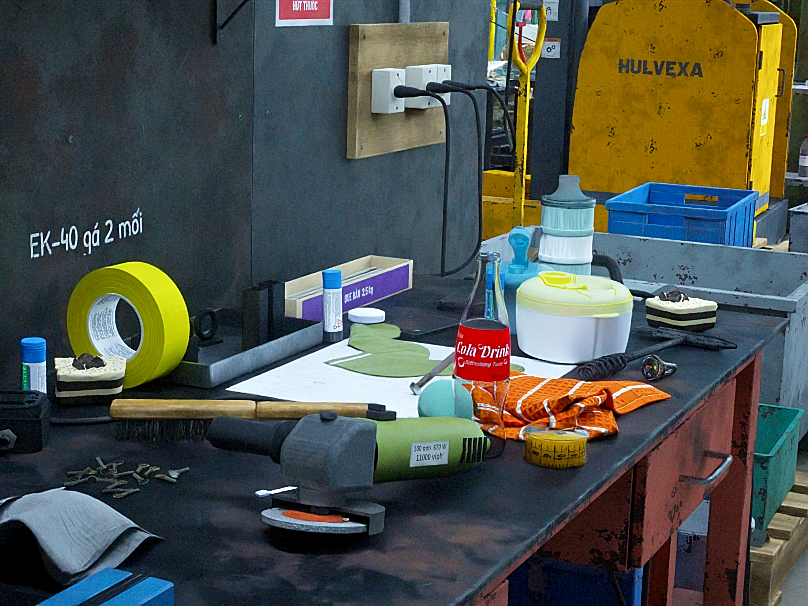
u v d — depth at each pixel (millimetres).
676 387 1886
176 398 1766
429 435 1427
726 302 3781
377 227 2715
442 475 1465
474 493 1473
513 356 2010
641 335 2159
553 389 1702
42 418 1554
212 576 1250
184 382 1818
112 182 1998
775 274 4399
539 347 1975
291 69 2379
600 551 1826
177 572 1256
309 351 2007
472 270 3133
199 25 2137
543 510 1431
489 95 8513
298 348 1990
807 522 3539
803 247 5010
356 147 2567
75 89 1906
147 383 1826
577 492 1485
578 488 1497
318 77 2459
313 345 2026
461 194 3036
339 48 2511
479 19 3015
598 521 1820
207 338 2008
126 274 1764
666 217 5261
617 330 1970
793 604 3293
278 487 1472
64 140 1899
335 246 2580
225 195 2249
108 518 1272
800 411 3623
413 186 2830
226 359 1832
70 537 1245
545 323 1960
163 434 1603
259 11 2275
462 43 2955
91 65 1930
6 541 1287
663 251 4530
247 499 1436
